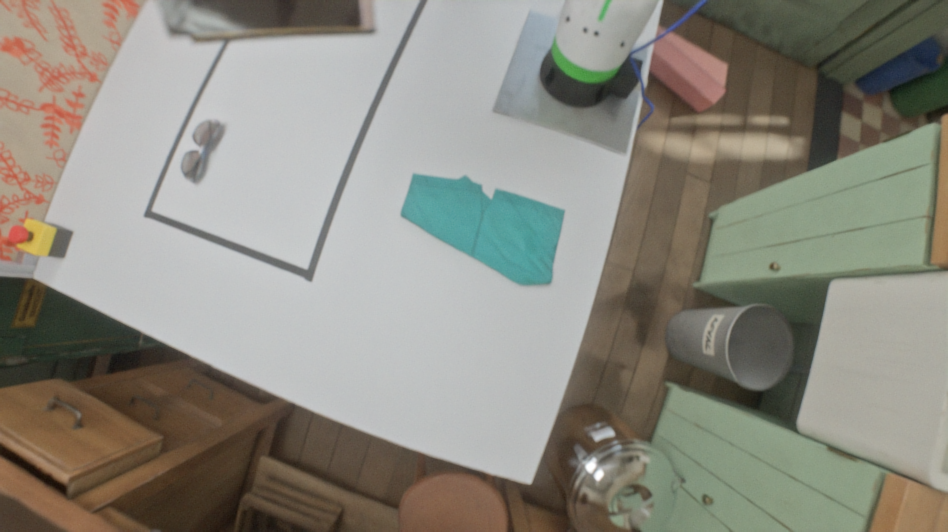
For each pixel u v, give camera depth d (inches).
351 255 21.63
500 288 21.52
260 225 21.76
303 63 22.76
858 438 20.78
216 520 37.16
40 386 24.13
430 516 29.93
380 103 22.48
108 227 21.71
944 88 46.08
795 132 53.91
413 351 21.18
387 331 21.27
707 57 53.34
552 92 21.82
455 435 20.78
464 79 22.65
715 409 36.62
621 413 49.84
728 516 28.91
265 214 21.82
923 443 16.88
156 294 21.33
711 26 55.53
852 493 19.58
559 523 39.64
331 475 48.80
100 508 19.00
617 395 50.07
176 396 35.93
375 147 22.21
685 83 48.42
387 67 22.72
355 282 21.49
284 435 49.23
